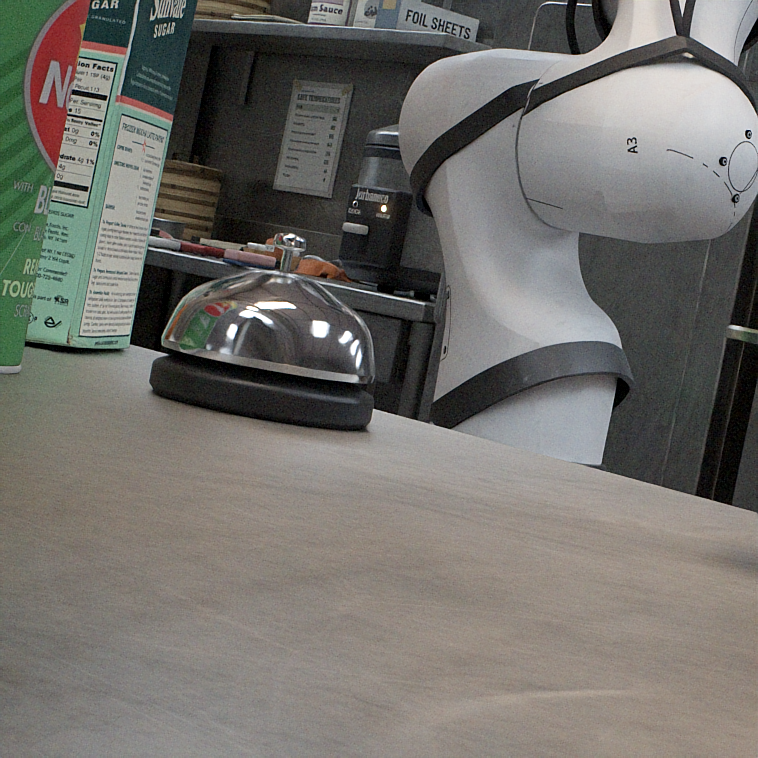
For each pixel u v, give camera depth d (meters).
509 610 0.391
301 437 0.657
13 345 0.676
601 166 1.116
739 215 1.141
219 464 0.536
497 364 1.156
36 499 0.409
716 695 0.345
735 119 1.109
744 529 0.645
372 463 0.618
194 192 5.131
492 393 1.156
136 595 0.328
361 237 4.009
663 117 1.097
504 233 1.180
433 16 4.624
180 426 0.616
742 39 1.208
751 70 3.277
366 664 0.312
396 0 4.554
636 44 1.133
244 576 0.369
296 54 5.226
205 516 0.435
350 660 0.312
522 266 1.184
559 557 0.485
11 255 0.663
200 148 5.479
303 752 0.249
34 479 0.438
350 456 0.627
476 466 0.677
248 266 4.177
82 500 0.421
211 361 0.708
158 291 5.482
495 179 1.168
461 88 1.182
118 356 0.863
